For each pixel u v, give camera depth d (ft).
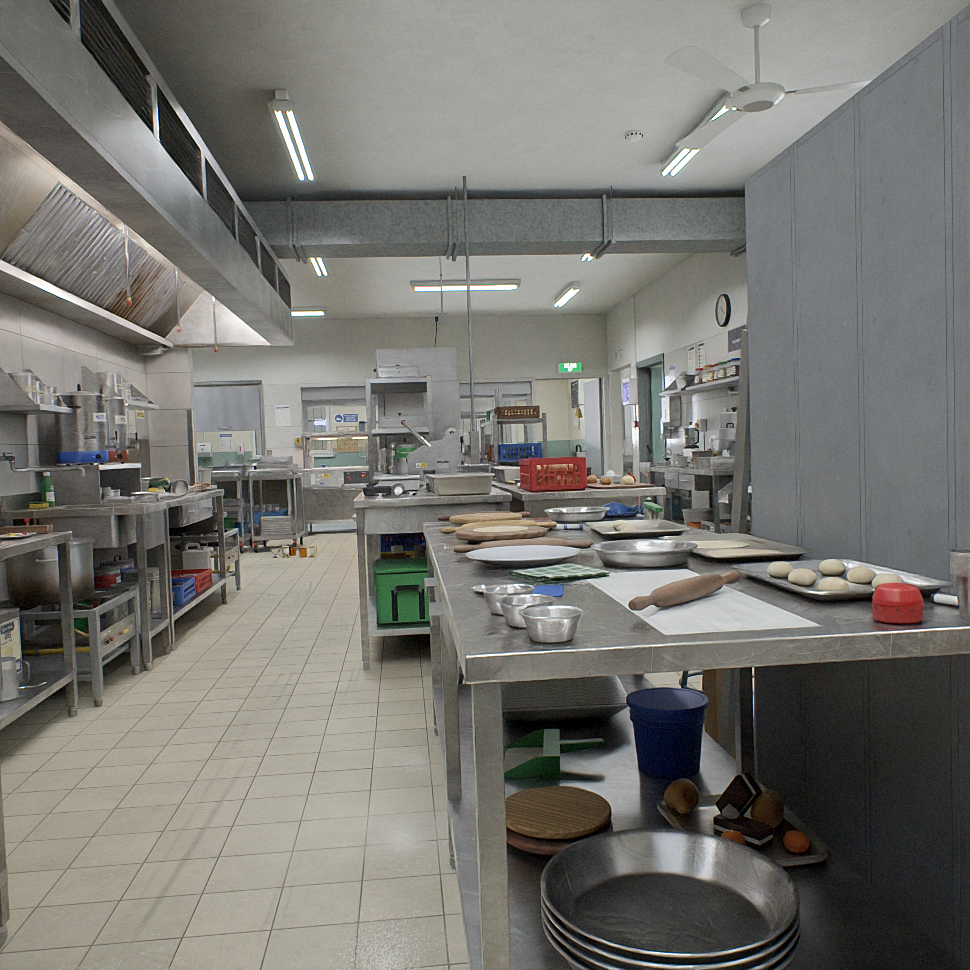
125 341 21.691
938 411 5.158
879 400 5.787
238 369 40.218
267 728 11.538
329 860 7.726
